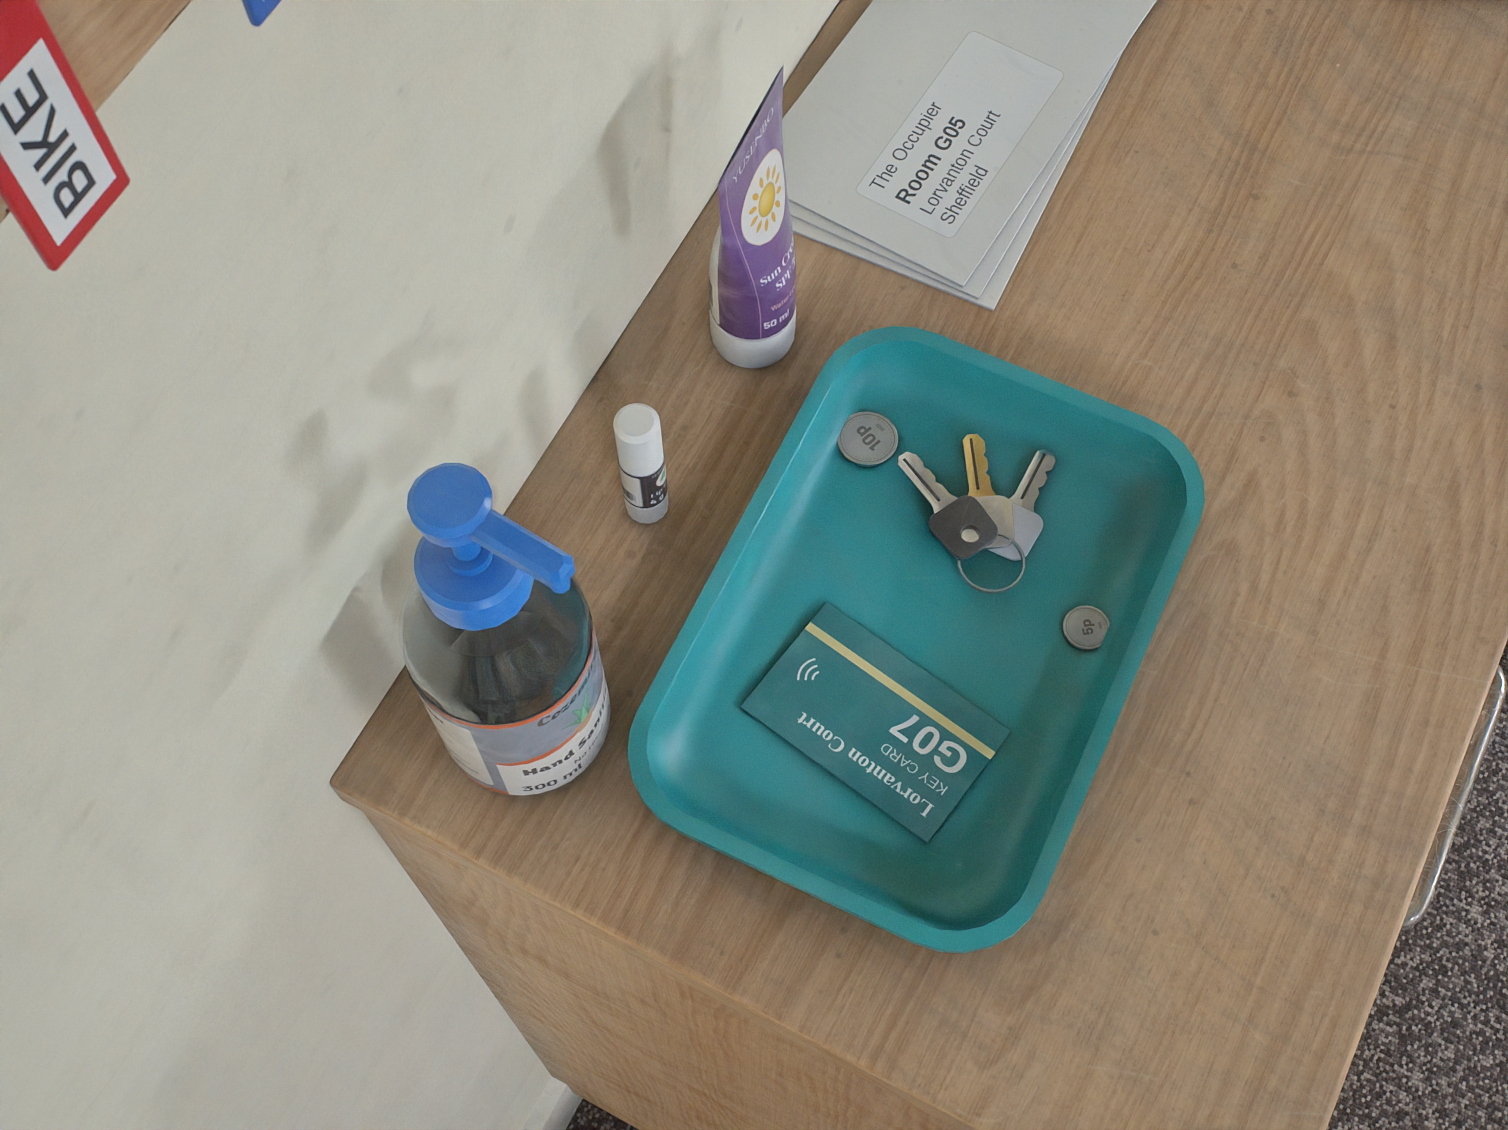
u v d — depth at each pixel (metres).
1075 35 0.779
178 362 0.428
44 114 0.271
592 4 0.556
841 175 0.747
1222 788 0.635
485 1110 1.145
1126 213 0.744
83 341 0.389
